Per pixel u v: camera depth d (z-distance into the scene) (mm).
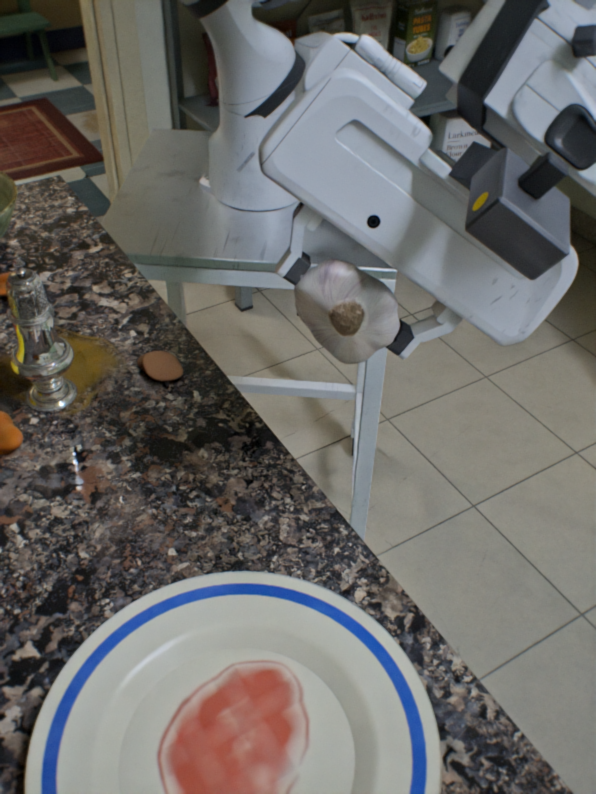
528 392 2071
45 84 3611
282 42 1071
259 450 665
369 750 466
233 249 1103
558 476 1849
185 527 602
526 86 393
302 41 2028
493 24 394
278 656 519
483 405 2029
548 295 471
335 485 1812
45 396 698
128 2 2000
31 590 556
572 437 1948
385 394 2052
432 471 1851
